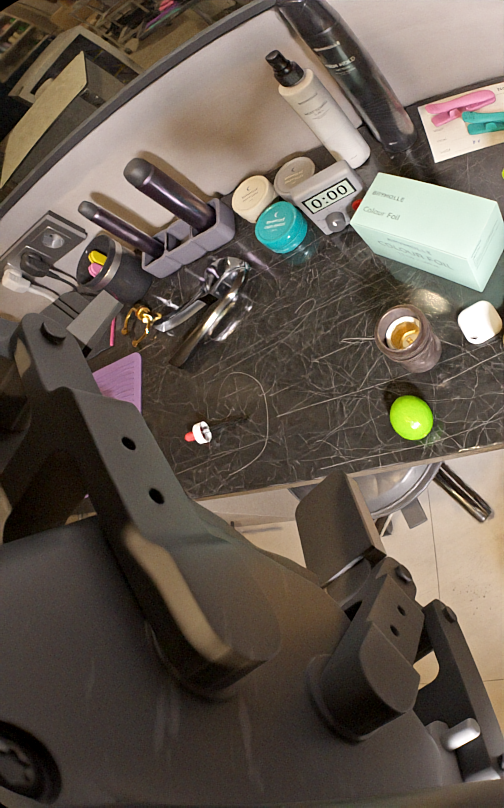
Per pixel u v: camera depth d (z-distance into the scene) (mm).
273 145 618
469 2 357
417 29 421
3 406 78
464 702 86
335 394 507
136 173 531
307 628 70
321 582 124
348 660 60
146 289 743
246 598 52
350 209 519
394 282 495
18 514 69
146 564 50
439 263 430
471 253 382
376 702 54
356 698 55
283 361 557
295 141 612
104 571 51
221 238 648
